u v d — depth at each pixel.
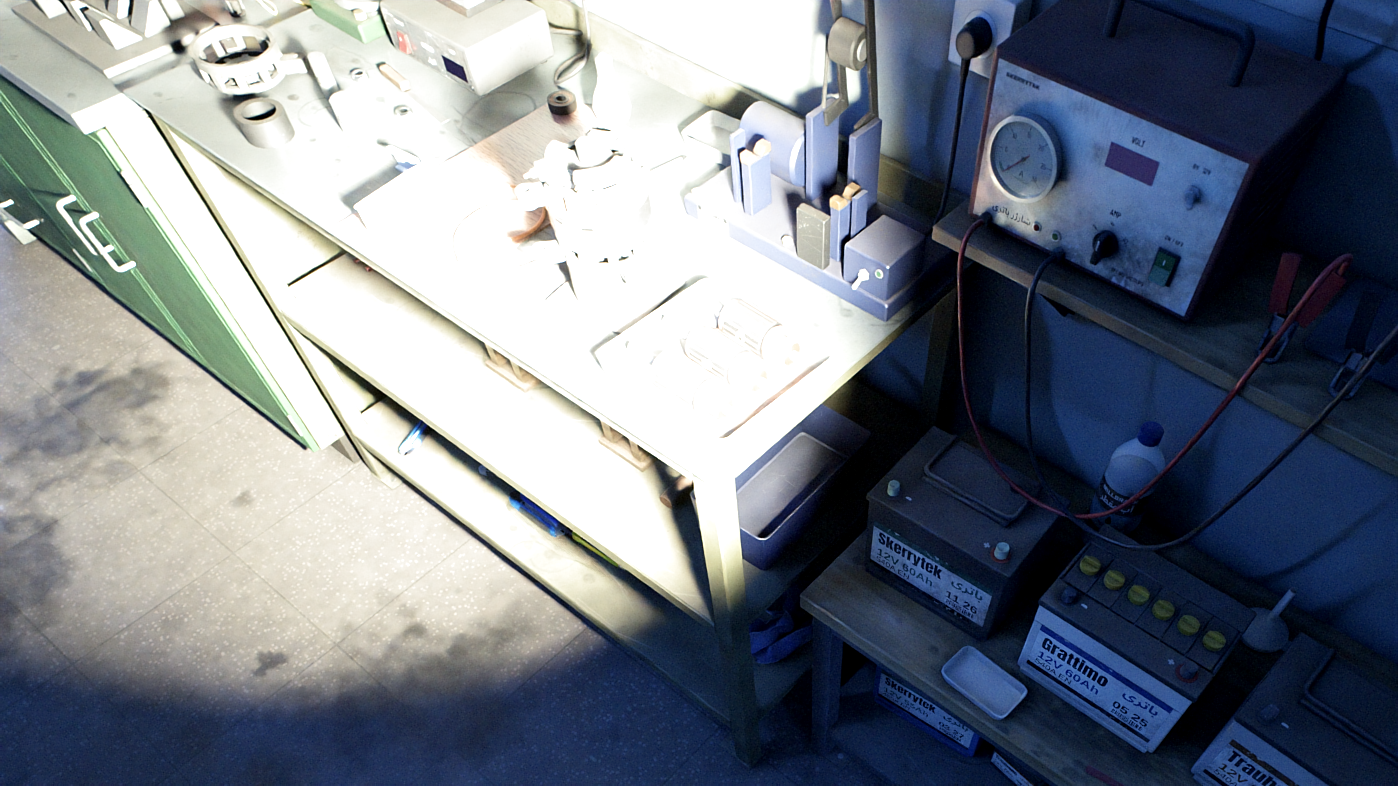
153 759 1.887
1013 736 1.316
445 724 1.932
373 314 1.806
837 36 1.132
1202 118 0.857
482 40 1.442
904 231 1.209
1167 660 1.178
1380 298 0.865
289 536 2.167
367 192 1.375
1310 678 1.150
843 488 1.573
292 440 2.314
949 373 1.523
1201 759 1.255
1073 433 1.496
